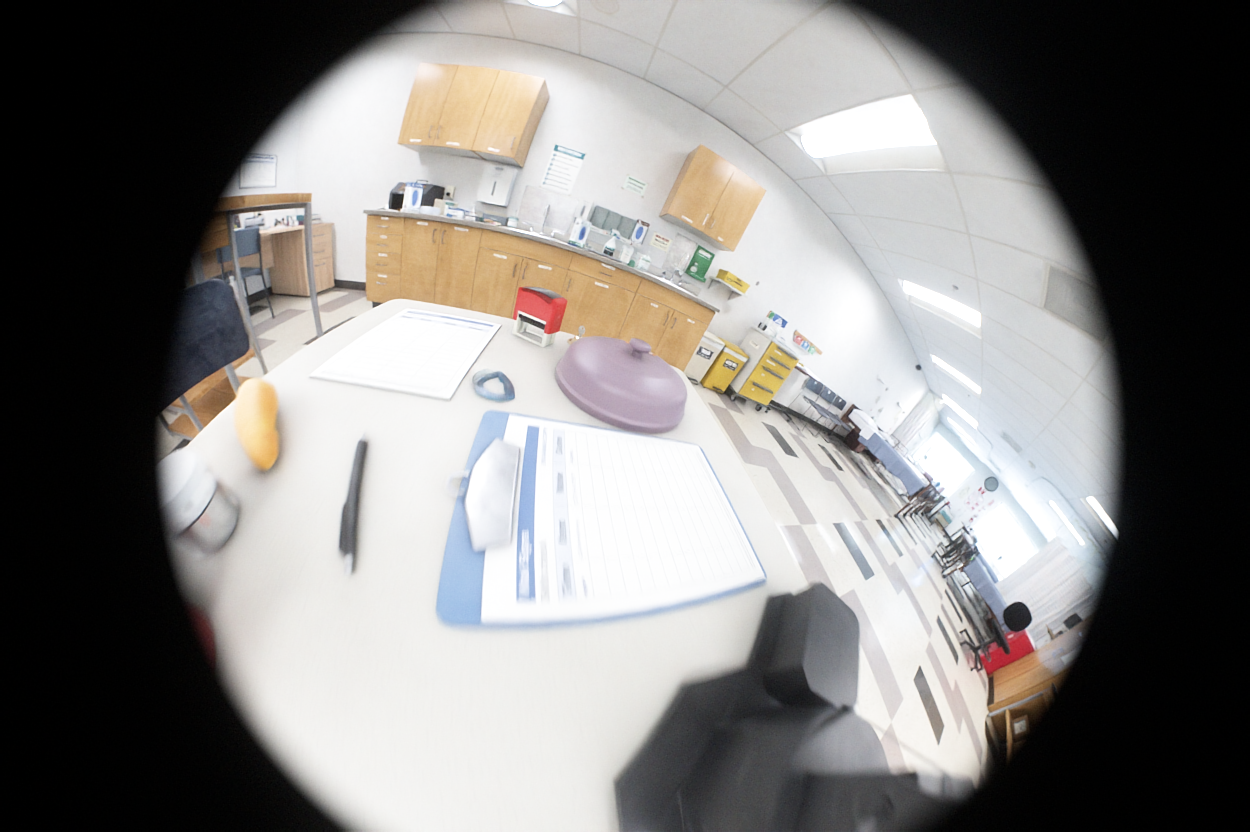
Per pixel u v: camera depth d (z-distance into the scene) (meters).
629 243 2.027
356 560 0.106
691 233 2.084
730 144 1.450
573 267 1.712
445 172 1.220
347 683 0.056
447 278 1.506
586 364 0.339
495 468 0.207
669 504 0.275
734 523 0.294
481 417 0.257
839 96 0.491
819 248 2.218
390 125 0.689
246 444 0.069
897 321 2.996
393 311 0.334
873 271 2.319
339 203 0.934
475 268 1.528
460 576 0.139
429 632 0.105
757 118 1.051
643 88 1.042
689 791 0.073
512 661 0.117
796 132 1.035
